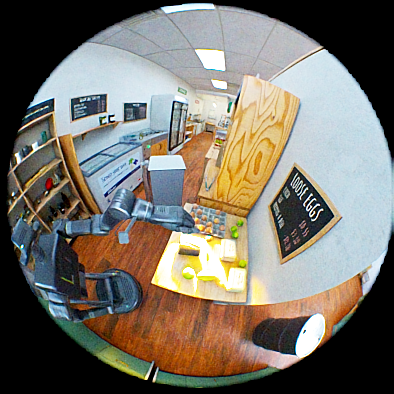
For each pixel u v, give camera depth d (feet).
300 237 1.074
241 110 1.728
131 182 6.430
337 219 0.582
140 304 2.523
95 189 3.738
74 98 1.742
